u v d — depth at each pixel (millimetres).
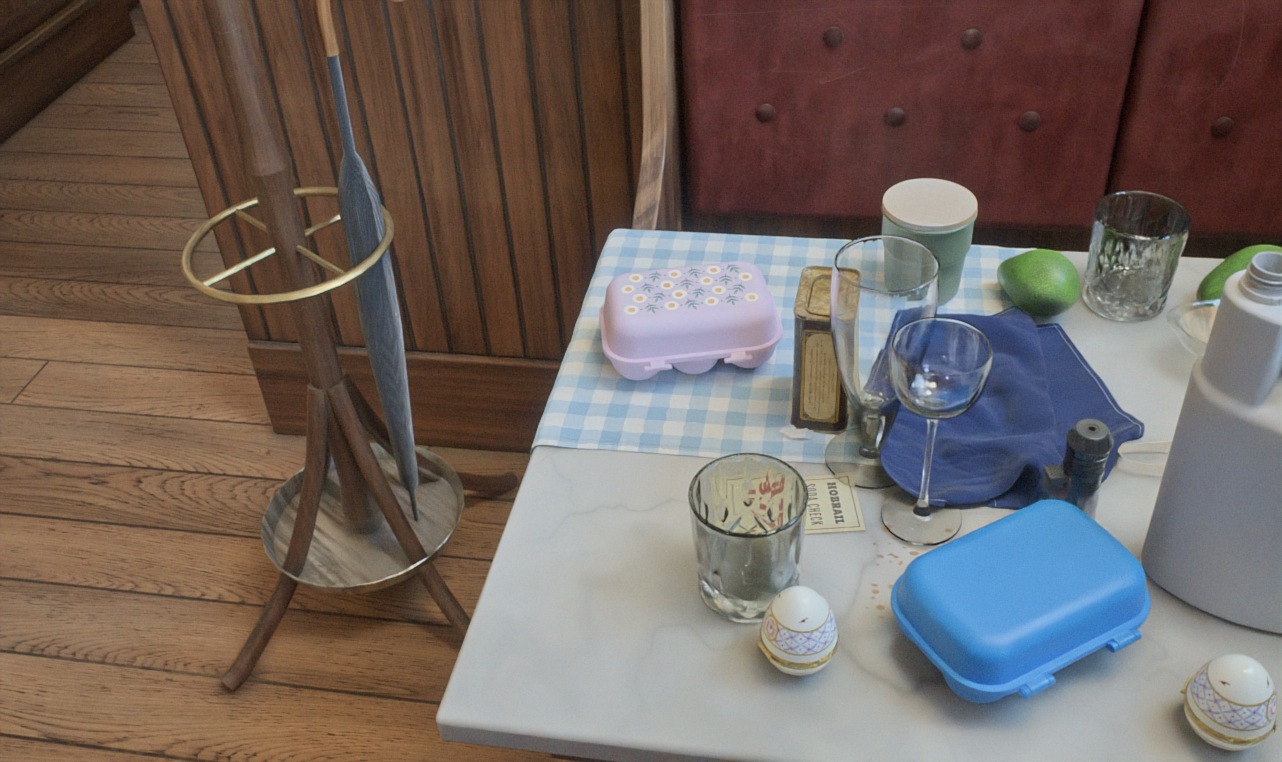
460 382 2020
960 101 1439
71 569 1942
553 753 783
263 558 1938
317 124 1772
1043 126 1440
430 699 1706
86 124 3220
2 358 2406
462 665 816
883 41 1410
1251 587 781
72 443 2188
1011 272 1072
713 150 1537
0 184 2981
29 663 1796
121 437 2194
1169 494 794
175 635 1823
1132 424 948
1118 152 1461
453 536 1953
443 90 1702
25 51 3222
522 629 837
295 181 1842
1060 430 960
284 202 1451
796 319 918
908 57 1417
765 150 1524
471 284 1905
